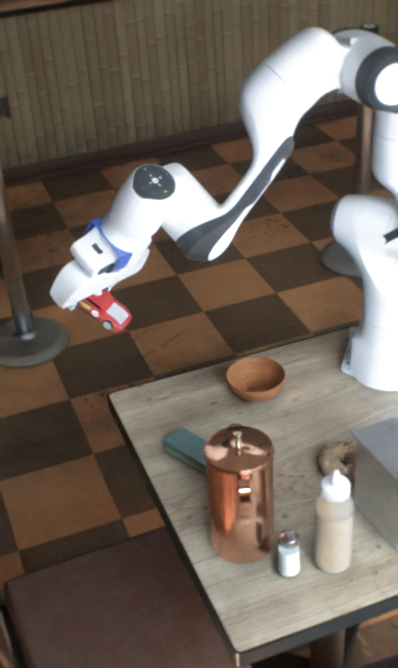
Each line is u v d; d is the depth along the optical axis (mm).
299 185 4366
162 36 4451
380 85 1439
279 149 1475
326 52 1448
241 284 3656
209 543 1546
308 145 4751
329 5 4686
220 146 4808
